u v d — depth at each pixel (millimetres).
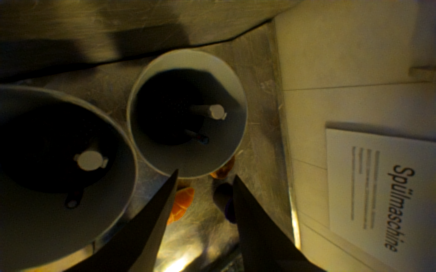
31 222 221
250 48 417
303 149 430
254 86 456
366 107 286
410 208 283
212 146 338
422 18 206
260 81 431
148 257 74
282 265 64
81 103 187
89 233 213
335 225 427
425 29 207
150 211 80
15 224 211
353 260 431
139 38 247
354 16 256
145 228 72
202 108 324
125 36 224
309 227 526
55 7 126
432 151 236
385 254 348
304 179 465
